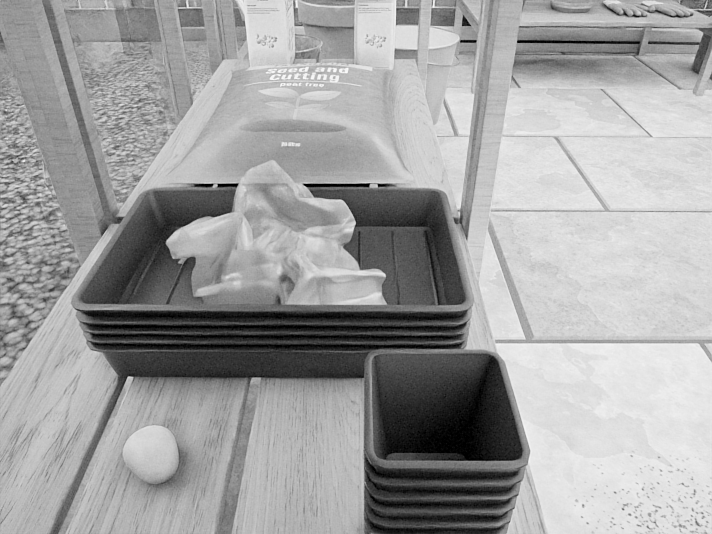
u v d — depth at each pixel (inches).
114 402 22.76
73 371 23.50
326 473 19.57
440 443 15.92
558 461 31.15
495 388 14.14
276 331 20.90
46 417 21.53
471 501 12.65
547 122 71.84
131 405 22.02
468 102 77.81
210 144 36.85
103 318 20.79
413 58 63.31
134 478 19.39
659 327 40.13
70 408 21.89
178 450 20.33
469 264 29.72
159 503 18.63
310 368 22.59
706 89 83.22
